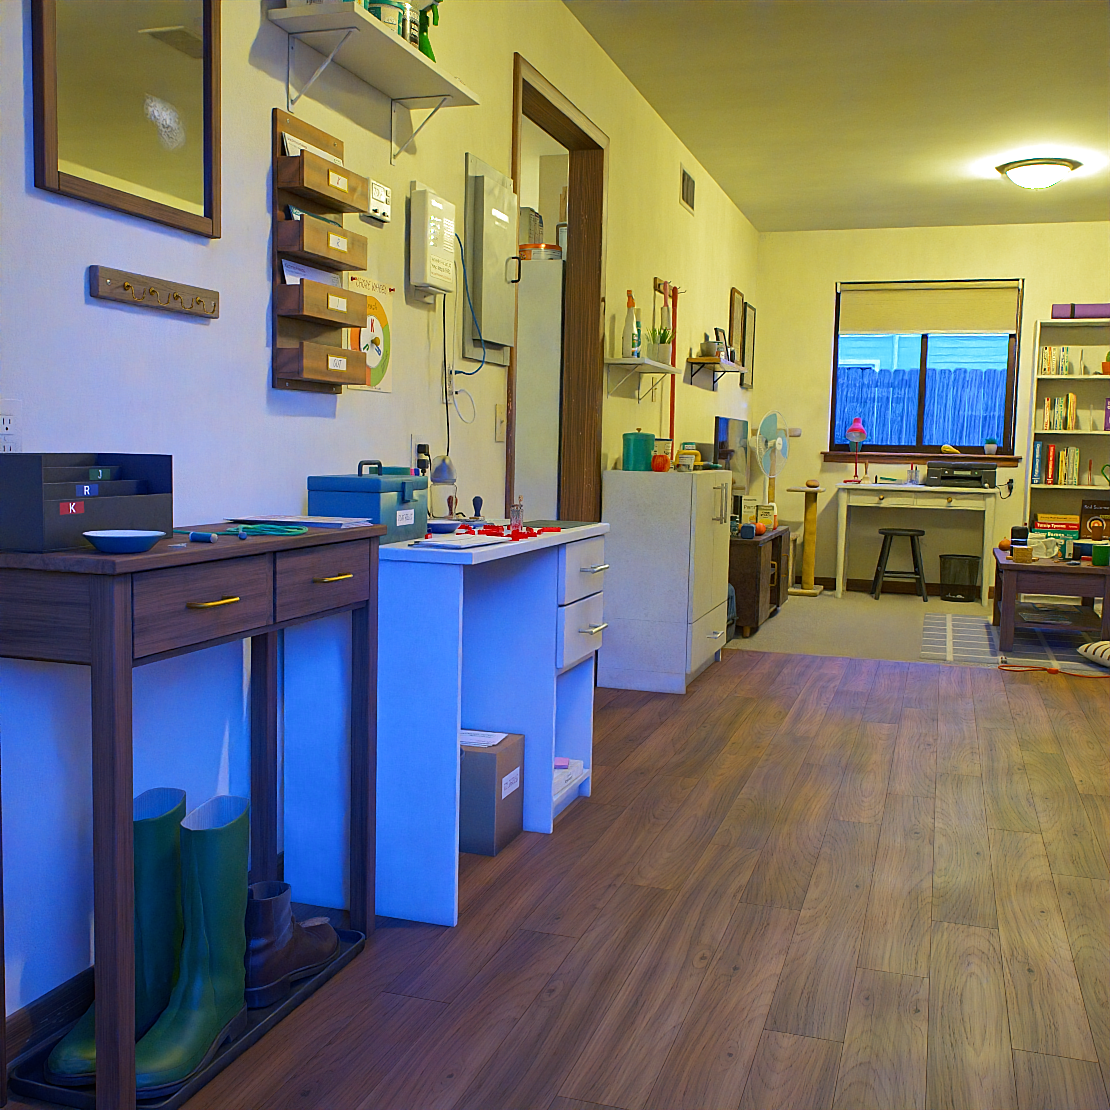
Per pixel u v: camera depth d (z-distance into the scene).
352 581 2.204
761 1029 2.013
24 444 1.802
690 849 2.905
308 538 2.019
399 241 2.979
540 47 3.894
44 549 1.606
